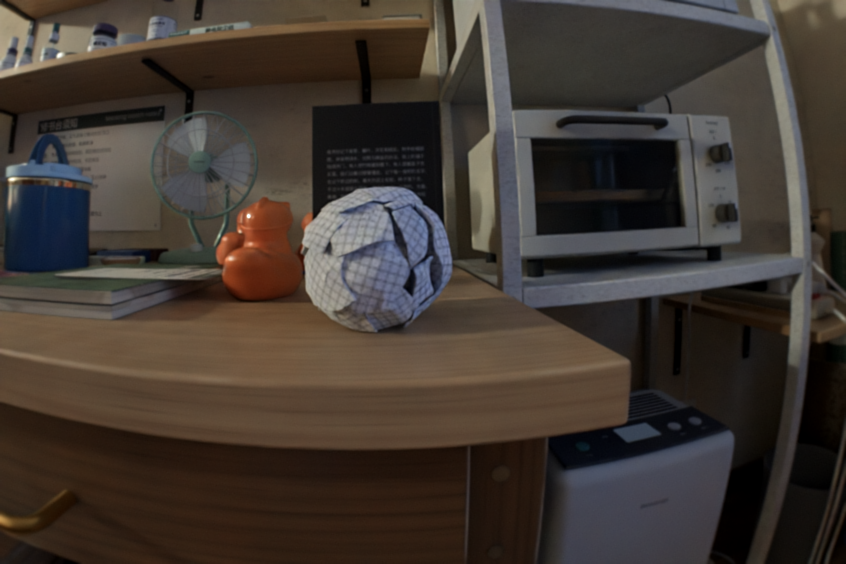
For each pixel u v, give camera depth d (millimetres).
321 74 769
